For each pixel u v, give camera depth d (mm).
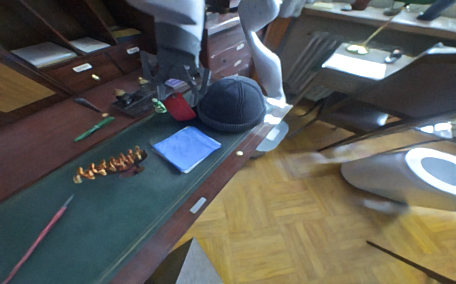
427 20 676
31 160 270
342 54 692
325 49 1025
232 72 679
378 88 540
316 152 1104
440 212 871
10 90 286
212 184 254
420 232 807
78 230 208
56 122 326
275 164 1036
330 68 618
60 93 352
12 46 331
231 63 611
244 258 722
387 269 710
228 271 692
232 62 611
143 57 205
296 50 1131
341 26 877
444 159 652
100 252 195
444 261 734
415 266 575
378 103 601
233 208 857
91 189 242
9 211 220
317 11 779
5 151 280
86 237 204
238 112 260
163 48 195
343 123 807
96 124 306
